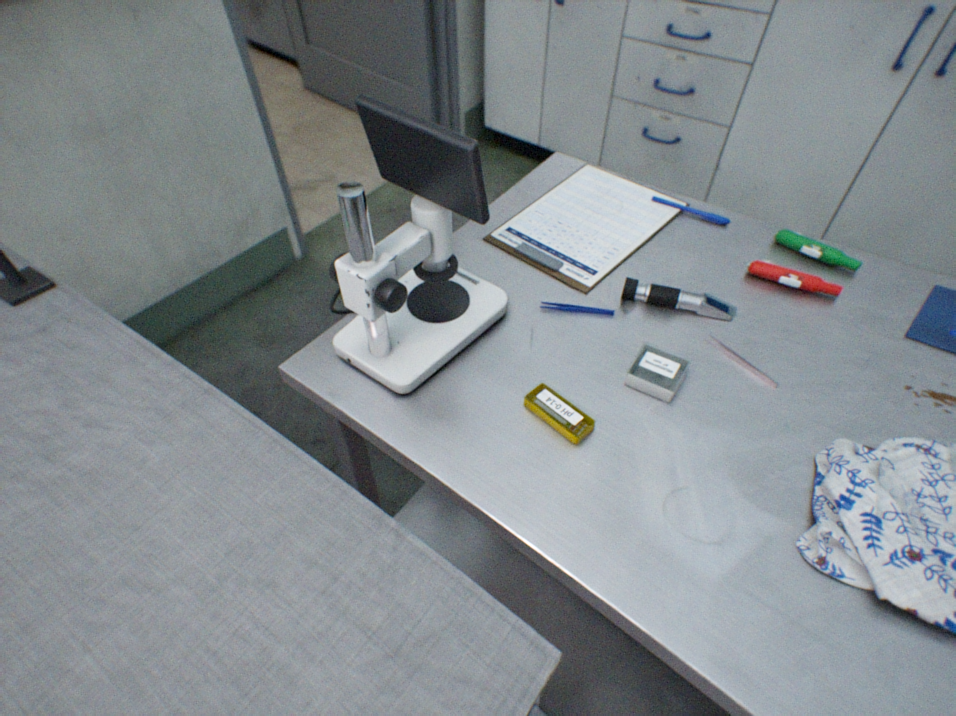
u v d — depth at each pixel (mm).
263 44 3571
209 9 1790
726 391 873
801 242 1048
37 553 727
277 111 3225
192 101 1854
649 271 1047
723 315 958
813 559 705
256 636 654
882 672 647
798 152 2123
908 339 928
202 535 729
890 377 884
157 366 905
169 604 680
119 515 751
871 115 1954
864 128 1982
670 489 773
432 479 804
